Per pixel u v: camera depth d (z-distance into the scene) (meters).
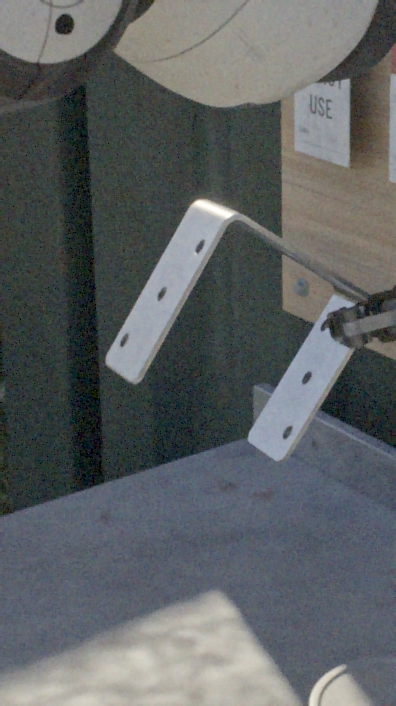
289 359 1.554
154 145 1.687
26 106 0.534
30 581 1.256
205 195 1.690
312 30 0.678
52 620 1.202
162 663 1.149
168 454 1.801
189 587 1.250
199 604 1.226
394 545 1.318
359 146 1.305
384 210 1.297
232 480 1.427
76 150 1.836
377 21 0.720
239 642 1.176
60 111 1.809
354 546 1.316
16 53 0.510
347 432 1.407
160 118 1.679
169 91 1.671
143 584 1.253
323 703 0.982
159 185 1.702
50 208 1.846
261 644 1.174
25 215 1.897
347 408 1.569
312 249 1.382
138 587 1.249
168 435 1.794
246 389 1.623
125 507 1.375
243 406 1.633
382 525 1.351
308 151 1.314
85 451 1.950
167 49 0.661
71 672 1.137
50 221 1.853
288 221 1.401
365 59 0.735
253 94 0.693
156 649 1.166
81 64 0.530
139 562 1.286
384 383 1.519
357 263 1.338
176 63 0.670
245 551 1.305
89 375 1.926
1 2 0.499
